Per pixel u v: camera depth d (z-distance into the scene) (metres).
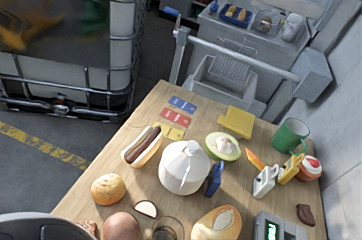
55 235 0.078
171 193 0.550
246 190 0.604
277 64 1.454
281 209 0.587
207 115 0.787
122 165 0.574
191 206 0.538
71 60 1.387
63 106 1.732
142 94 2.170
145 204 0.503
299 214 0.575
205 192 0.551
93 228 0.447
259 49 1.433
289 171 0.602
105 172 0.550
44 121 1.695
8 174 1.363
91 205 0.489
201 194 0.566
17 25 1.228
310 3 0.899
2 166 1.389
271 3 0.942
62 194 1.351
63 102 1.741
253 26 1.491
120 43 1.373
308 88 0.849
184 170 0.476
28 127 1.627
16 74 1.490
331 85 0.869
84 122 1.773
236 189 0.599
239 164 0.663
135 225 0.418
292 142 0.692
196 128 0.729
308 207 0.585
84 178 0.528
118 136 0.637
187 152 0.488
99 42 1.308
